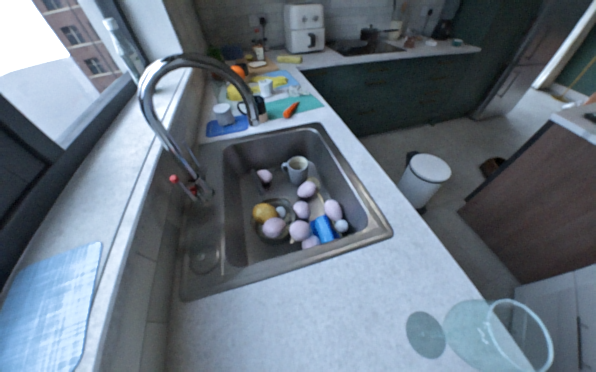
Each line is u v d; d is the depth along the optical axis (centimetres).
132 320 25.3
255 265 39.4
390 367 27.7
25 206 26.8
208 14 135.3
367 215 46.9
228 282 37.2
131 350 23.5
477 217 128.0
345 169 57.7
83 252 25.3
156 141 43.8
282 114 81.9
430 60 156.4
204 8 132.0
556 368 61.2
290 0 143.1
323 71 137.0
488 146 197.0
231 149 69.9
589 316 60.2
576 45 242.1
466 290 34.3
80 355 17.3
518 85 197.9
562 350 62.7
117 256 25.0
